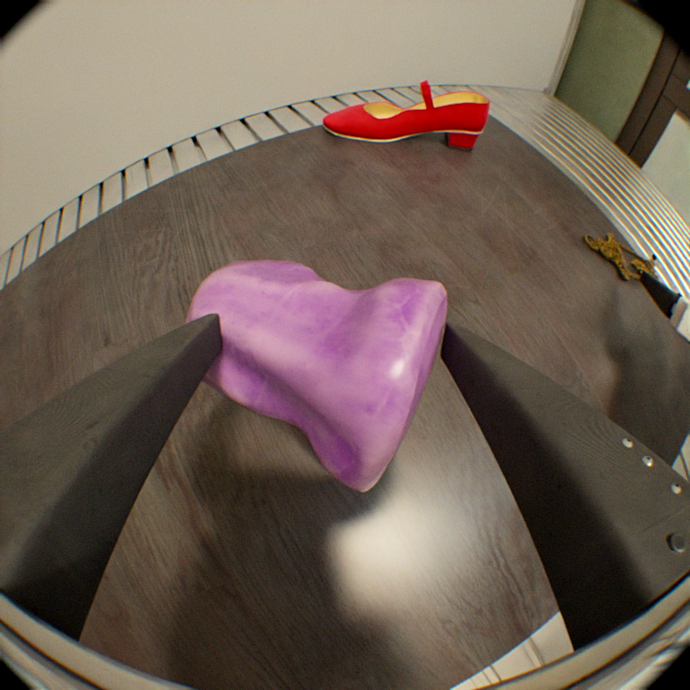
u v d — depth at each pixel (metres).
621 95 0.503
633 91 0.450
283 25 0.331
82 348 0.288
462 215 0.364
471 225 0.357
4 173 0.259
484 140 0.449
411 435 0.262
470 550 0.222
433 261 0.332
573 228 0.372
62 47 0.171
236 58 0.356
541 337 0.300
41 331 0.296
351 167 0.395
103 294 0.315
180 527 0.226
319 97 0.494
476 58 0.500
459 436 0.261
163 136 0.416
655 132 0.488
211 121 0.441
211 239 0.343
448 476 0.248
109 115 0.323
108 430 0.052
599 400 0.272
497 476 0.247
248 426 0.263
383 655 0.184
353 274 0.323
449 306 0.311
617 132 0.612
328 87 0.480
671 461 0.237
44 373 0.274
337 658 0.183
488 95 0.558
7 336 0.292
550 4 0.333
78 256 0.341
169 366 0.080
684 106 0.317
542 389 0.073
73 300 0.313
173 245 0.340
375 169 0.394
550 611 0.188
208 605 0.199
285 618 0.199
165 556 0.214
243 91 0.418
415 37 0.422
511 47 0.477
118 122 0.344
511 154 0.437
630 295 0.330
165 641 0.177
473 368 0.095
